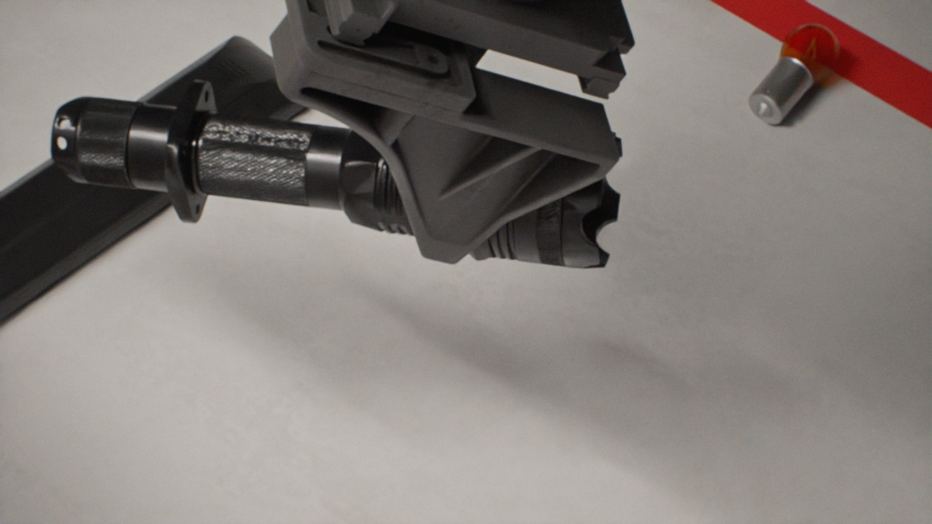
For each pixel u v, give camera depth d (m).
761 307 0.805
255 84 0.864
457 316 0.810
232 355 0.804
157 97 0.860
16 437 0.785
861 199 0.837
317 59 0.550
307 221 0.844
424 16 0.564
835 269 0.815
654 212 0.838
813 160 0.851
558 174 0.623
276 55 0.565
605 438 0.771
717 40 0.896
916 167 0.846
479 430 0.776
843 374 0.784
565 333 0.802
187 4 0.927
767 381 0.784
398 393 0.789
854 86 0.875
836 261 0.818
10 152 0.877
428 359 0.798
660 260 0.822
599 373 0.790
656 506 0.752
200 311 0.818
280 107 0.867
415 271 0.825
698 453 0.765
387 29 0.575
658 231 0.832
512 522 0.751
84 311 0.821
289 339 0.808
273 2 0.925
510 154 0.605
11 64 0.909
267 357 0.803
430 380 0.792
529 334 0.803
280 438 0.779
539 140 0.592
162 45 0.912
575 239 0.655
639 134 0.865
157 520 0.759
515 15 0.576
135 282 0.829
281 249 0.836
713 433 0.770
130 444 0.781
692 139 0.861
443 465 0.768
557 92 0.608
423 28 0.568
